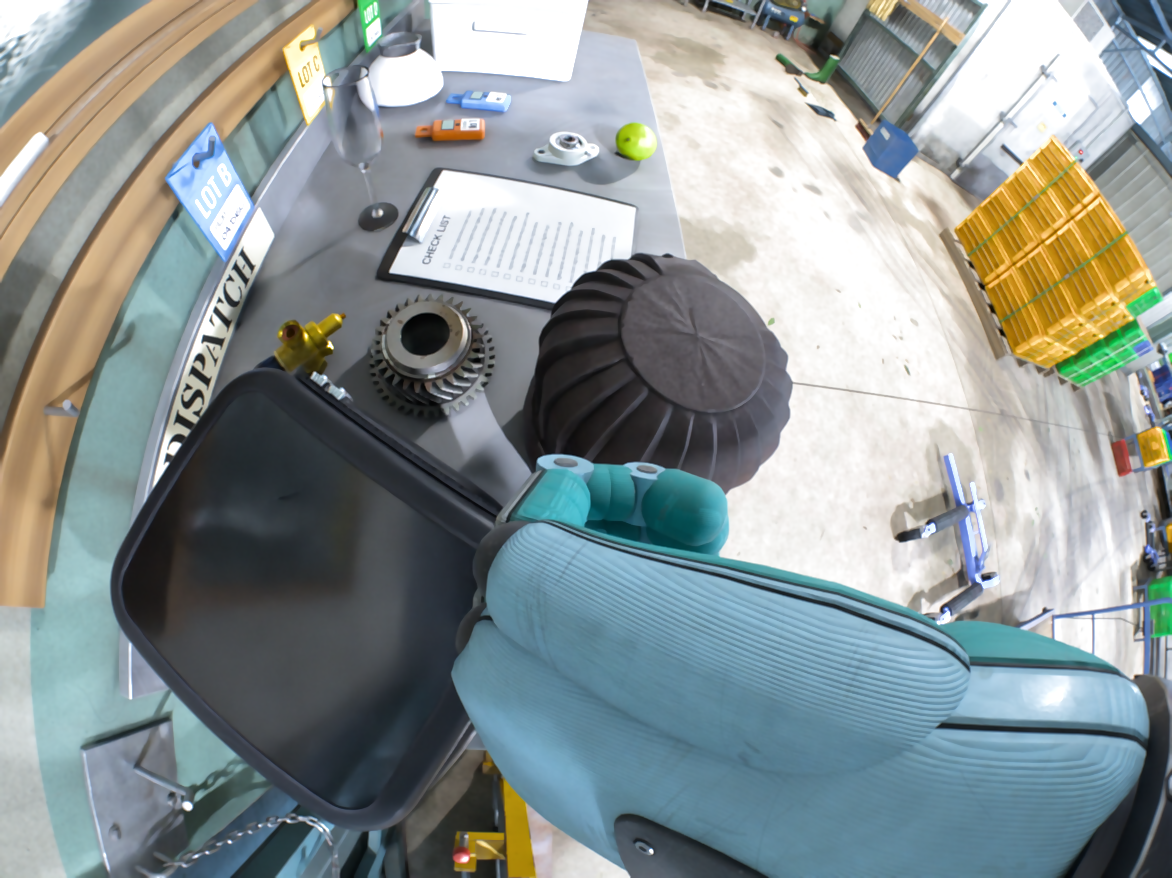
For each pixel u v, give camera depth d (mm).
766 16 3783
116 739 173
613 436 240
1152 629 620
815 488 1458
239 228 353
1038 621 1183
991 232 2058
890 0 2024
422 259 486
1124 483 2244
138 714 218
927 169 3105
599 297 259
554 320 268
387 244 493
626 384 236
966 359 1988
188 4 171
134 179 212
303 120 492
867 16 2453
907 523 1478
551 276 506
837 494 1466
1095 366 1914
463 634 67
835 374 1681
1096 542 1776
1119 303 1209
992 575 1328
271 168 432
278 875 246
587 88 715
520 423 437
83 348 193
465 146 586
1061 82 1562
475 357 407
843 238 2101
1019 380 2106
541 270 507
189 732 285
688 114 2302
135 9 124
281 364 359
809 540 1377
